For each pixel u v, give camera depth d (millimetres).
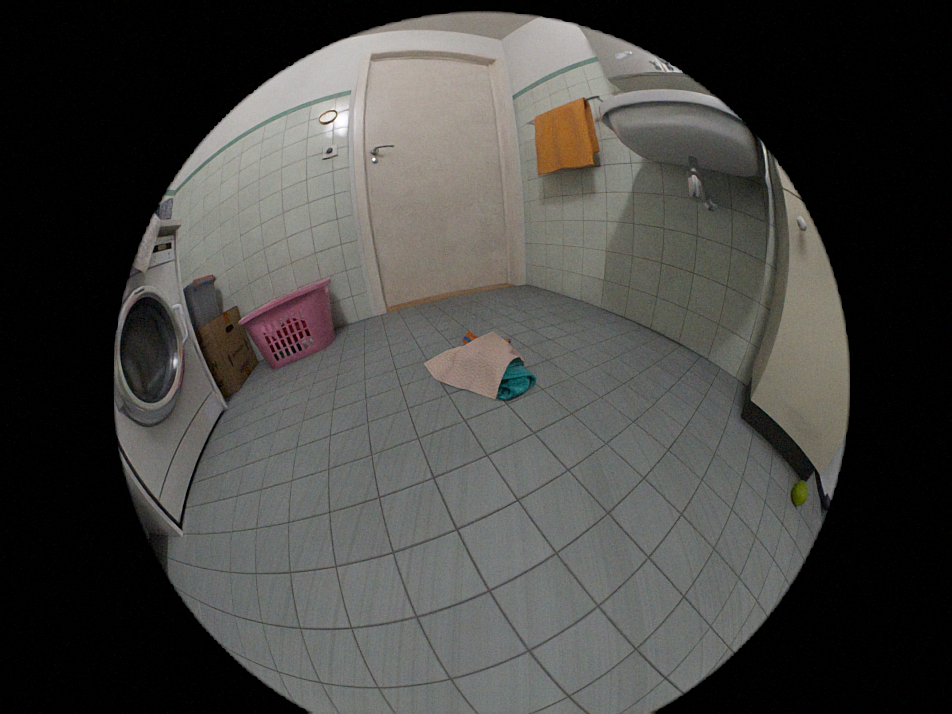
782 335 164
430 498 330
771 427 236
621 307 939
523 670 107
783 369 176
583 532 261
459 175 1037
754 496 175
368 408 526
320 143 497
